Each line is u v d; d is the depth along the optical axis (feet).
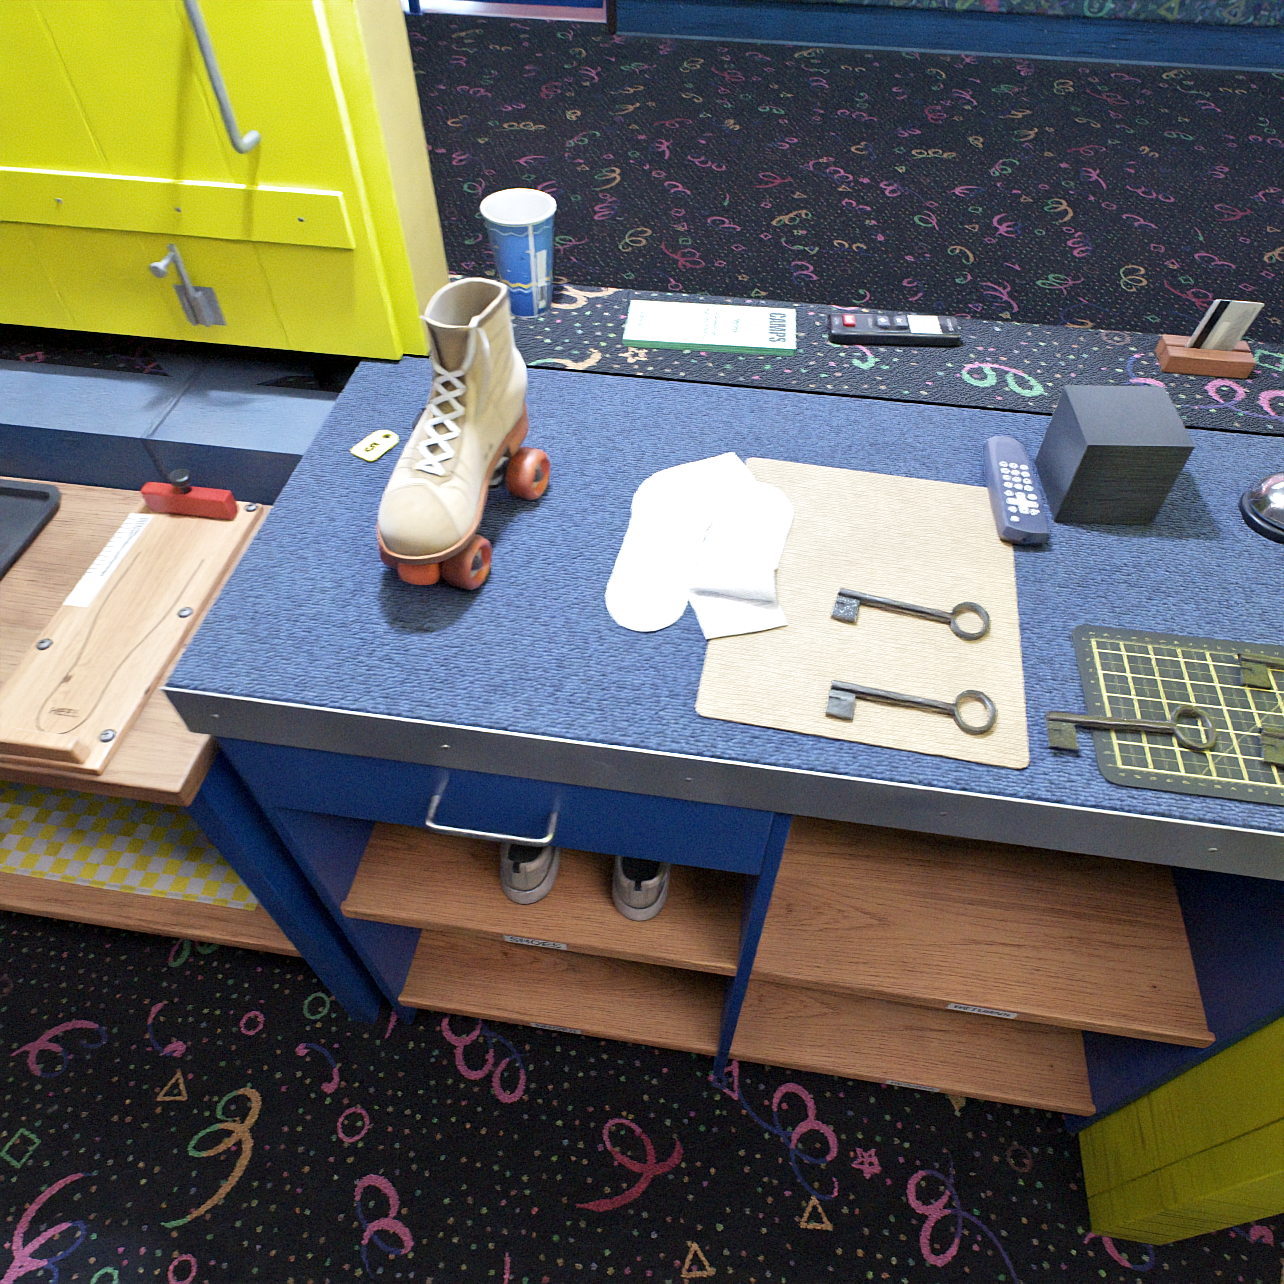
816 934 4.008
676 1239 4.669
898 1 14.908
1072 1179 4.845
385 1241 4.660
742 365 3.692
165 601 3.510
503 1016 4.954
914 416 3.481
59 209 3.347
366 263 3.355
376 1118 5.022
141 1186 4.812
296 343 3.680
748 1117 5.031
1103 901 4.108
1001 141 13.181
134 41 2.879
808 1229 4.699
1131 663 2.708
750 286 10.610
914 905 4.094
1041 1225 4.713
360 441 3.376
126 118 3.073
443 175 12.429
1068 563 2.984
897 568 2.953
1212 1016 3.740
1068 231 11.474
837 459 3.318
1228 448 3.364
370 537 3.052
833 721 2.570
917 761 2.500
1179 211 11.824
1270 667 2.684
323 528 3.079
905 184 12.295
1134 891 4.139
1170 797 2.430
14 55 2.969
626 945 3.934
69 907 4.725
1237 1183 3.548
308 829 3.629
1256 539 3.058
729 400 3.542
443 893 4.124
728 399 3.547
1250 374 3.663
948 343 3.755
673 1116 5.033
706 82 14.574
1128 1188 4.375
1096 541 3.050
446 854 4.246
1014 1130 4.994
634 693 2.644
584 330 3.852
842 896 4.120
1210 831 2.397
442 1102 5.075
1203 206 11.915
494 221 3.566
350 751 2.772
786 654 2.724
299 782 3.029
